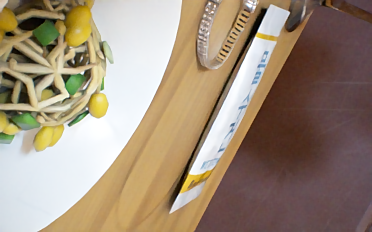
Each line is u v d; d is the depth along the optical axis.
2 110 0.161
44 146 0.168
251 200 0.865
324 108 0.838
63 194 0.190
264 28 0.380
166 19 0.192
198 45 0.304
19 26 0.158
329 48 0.840
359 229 0.819
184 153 0.388
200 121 0.384
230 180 0.876
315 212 0.836
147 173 0.340
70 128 0.198
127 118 0.205
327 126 0.836
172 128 0.339
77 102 0.159
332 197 0.830
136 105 0.205
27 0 0.157
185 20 0.276
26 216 0.177
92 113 0.165
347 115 0.828
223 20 0.324
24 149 0.186
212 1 0.288
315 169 0.838
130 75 0.203
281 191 0.852
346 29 0.835
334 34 0.839
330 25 0.841
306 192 0.841
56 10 0.151
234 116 0.403
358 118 0.824
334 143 0.832
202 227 0.886
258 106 0.525
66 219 0.269
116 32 0.195
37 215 0.181
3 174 0.178
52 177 0.191
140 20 0.193
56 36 0.147
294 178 0.847
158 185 0.371
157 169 0.353
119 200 0.320
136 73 0.203
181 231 0.499
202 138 0.396
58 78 0.151
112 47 0.197
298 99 0.850
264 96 0.526
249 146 0.869
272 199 0.855
